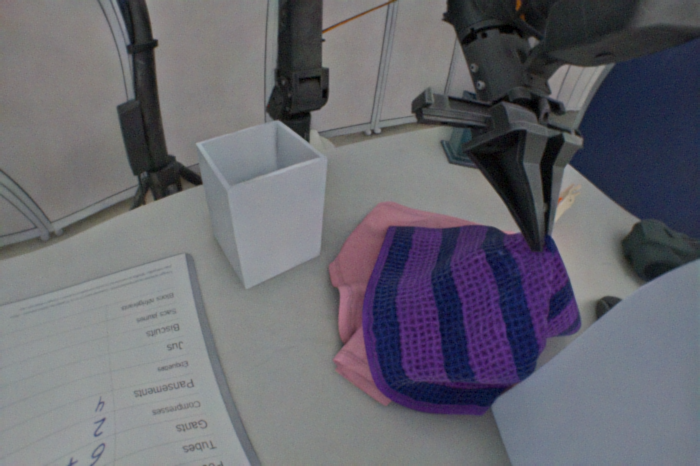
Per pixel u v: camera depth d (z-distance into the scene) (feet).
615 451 0.344
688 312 0.268
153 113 1.297
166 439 0.520
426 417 0.646
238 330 0.774
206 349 0.711
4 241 3.443
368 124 6.532
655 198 3.607
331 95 5.560
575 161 4.658
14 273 0.766
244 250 0.765
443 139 1.641
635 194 3.805
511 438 0.553
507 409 0.588
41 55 2.582
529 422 0.505
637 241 1.050
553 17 0.375
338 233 1.054
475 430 0.613
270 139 0.884
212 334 0.755
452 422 0.634
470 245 0.783
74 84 2.865
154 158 1.470
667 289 0.281
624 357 0.326
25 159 3.031
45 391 0.539
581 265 1.050
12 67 2.546
